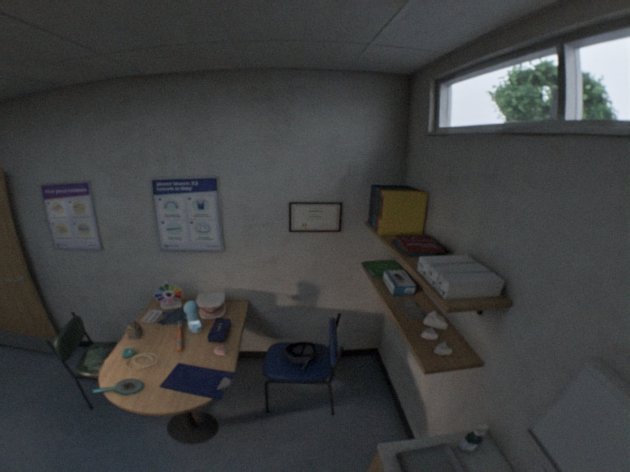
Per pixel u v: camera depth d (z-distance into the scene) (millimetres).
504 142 1006
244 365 2487
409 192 1672
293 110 1862
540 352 799
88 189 1955
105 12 713
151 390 1326
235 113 1847
